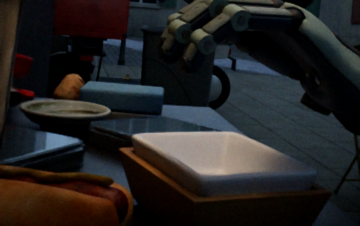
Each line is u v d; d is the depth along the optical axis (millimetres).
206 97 4008
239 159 456
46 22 3091
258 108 6740
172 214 378
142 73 3993
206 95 4008
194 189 358
